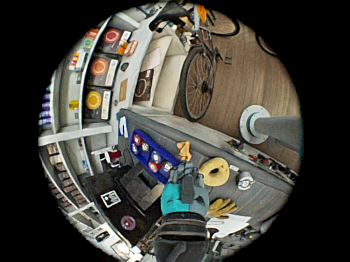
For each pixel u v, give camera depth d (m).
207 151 0.276
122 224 0.202
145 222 0.268
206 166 0.249
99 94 0.611
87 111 0.604
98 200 0.227
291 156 0.374
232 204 0.222
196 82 0.700
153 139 0.399
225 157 0.244
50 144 0.231
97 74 0.509
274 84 0.427
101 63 0.475
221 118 0.946
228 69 0.743
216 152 0.260
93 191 0.243
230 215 0.238
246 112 0.726
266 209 0.133
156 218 0.316
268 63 0.371
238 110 0.810
